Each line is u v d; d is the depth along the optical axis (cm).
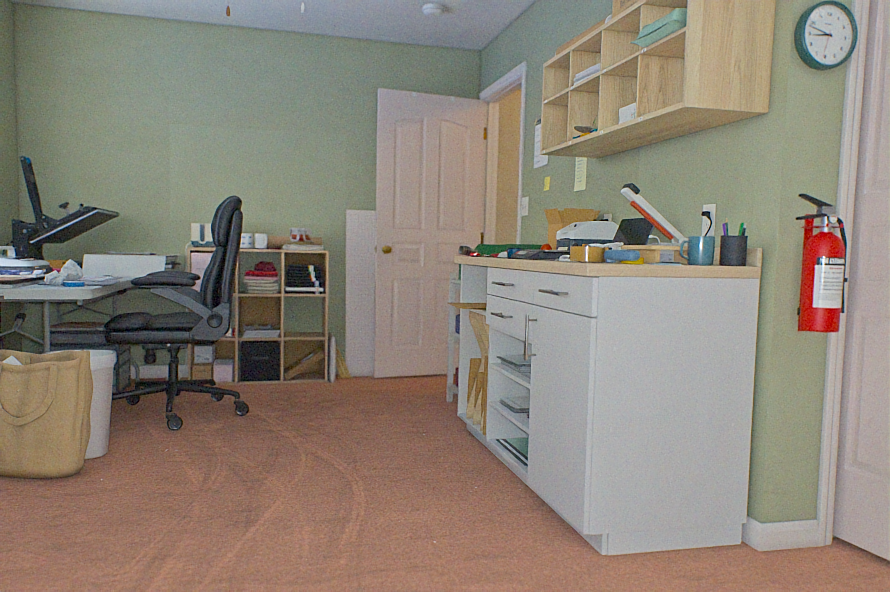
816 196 219.7
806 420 225.4
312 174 498.8
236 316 462.3
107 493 260.5
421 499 260.9
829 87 217.6
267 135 489.3
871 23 220.1
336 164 502.3
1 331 426.9
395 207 491.8
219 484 272.4
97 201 466.6
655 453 218.2
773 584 201.3
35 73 452.2
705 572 207.4
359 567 204.7
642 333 213.8
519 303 269.4
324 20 462.0
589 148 304.9
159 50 468.5
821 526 228.1
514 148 533.6
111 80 463.0
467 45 510.0
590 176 343.3
